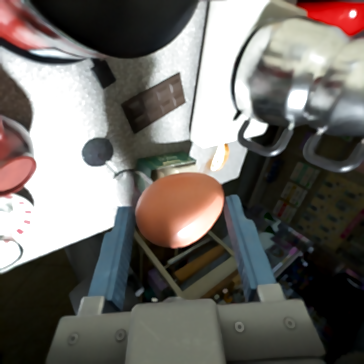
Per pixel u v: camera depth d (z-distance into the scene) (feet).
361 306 18.009
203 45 1.295
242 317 0.294
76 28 0.331
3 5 0.369
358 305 18.945
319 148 7.874
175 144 1.593
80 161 1.202
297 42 1.010
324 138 7.654
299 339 0.270
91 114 1.103
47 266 5.196
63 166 1.157
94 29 0.343
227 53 1.162
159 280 6.538
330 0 1.548
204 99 1.337
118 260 0.427
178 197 0.475
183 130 1.568
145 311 0.247
